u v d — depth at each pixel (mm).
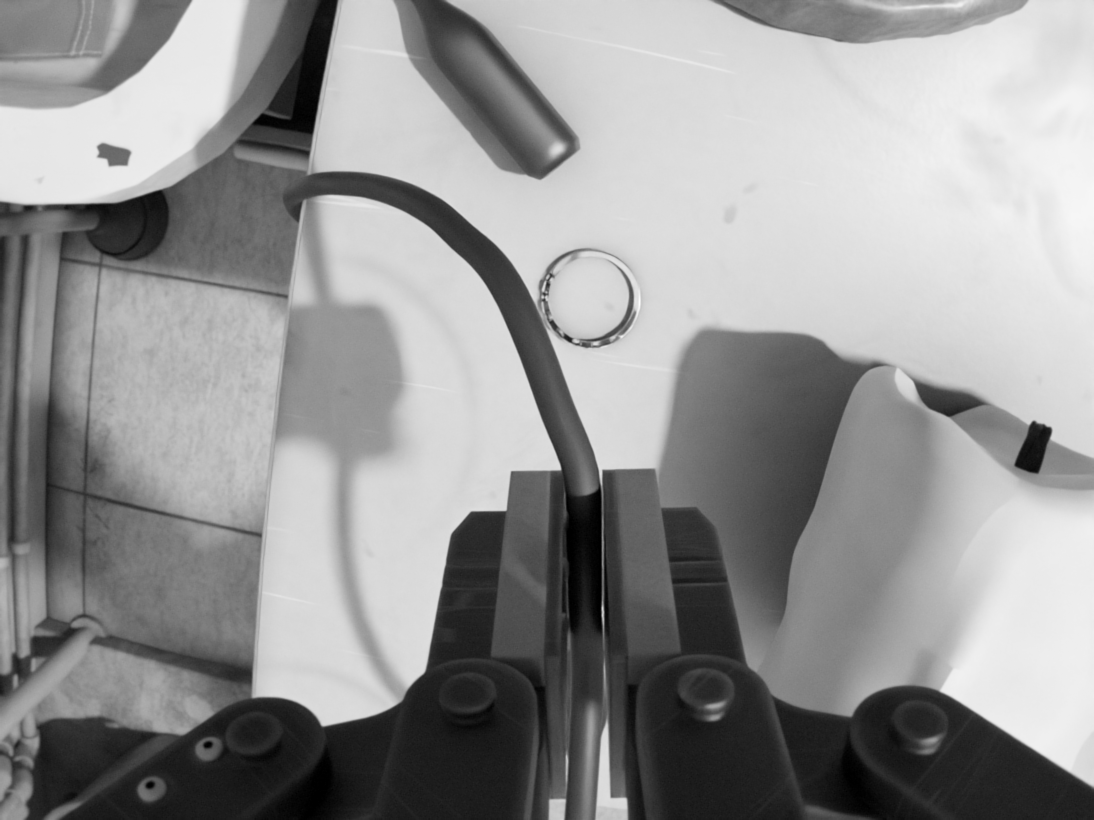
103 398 1098
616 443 198
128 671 1122
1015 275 191
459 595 101
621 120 187
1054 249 190
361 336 195
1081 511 128
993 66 183
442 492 200
